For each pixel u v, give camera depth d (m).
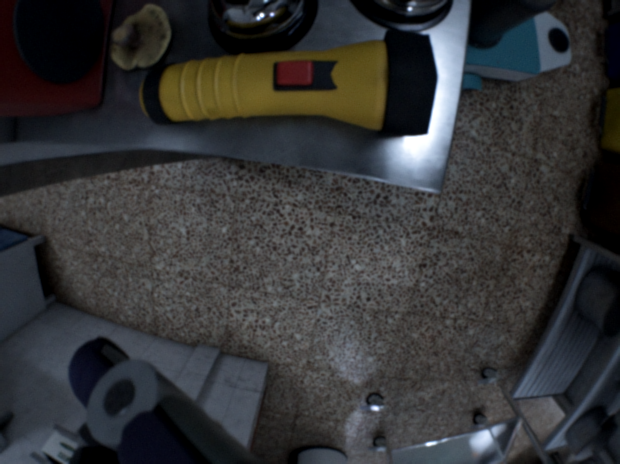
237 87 0.155
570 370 1.222
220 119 0.203
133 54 0.174
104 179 1.120
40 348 0.990
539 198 1.081
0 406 0.614
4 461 0.441
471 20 0.633
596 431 0.714
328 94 0.153
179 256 1.219
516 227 1.127
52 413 0.726
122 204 1.154
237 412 1.049
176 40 0.183
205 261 1.221
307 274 1.222
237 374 1.261
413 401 1.445
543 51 0.709
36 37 0.103
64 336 1.132
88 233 1.205
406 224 1.143
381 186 1.101
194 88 0.156
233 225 1.168
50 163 0.283
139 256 1.229
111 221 1.181
